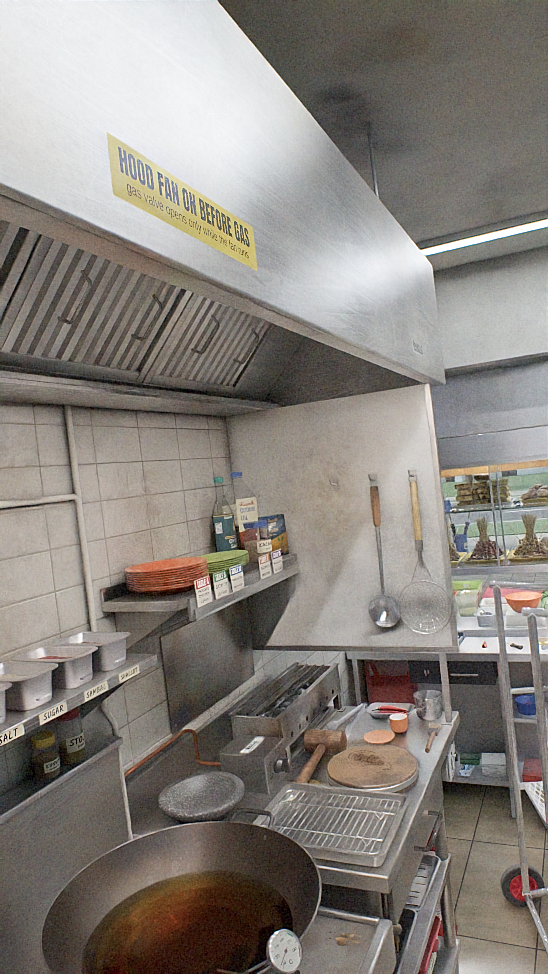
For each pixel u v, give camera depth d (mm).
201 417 2194
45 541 1500
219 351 1874
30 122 496
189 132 724
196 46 759
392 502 2096
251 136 881
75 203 536
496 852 2692
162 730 1829
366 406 2112
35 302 1234
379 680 3395
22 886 1278
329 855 1396
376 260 1443
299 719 1965
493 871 2569
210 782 1745
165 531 1940
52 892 1345
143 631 1655
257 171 888
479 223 2886
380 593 2132
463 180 2407
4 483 1407
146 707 1775
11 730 1106
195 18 763
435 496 2036
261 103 925
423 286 1931
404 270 1706
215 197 767
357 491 2144
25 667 1280
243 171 846
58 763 1379
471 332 3506
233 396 2107
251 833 1353
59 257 1204
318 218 1105
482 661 2950
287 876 1248
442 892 1970
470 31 1539
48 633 1480
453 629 2035
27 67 497
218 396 2026
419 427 2043
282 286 929
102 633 1489
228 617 2216
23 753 1379
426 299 1954
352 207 1308
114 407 1748
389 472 2094
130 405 1745
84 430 1658
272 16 1417
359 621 2170
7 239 1082
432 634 2067
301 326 1034
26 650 1416
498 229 2899
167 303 1537
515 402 3704
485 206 2690
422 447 2043
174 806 1639
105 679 1338
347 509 2163
